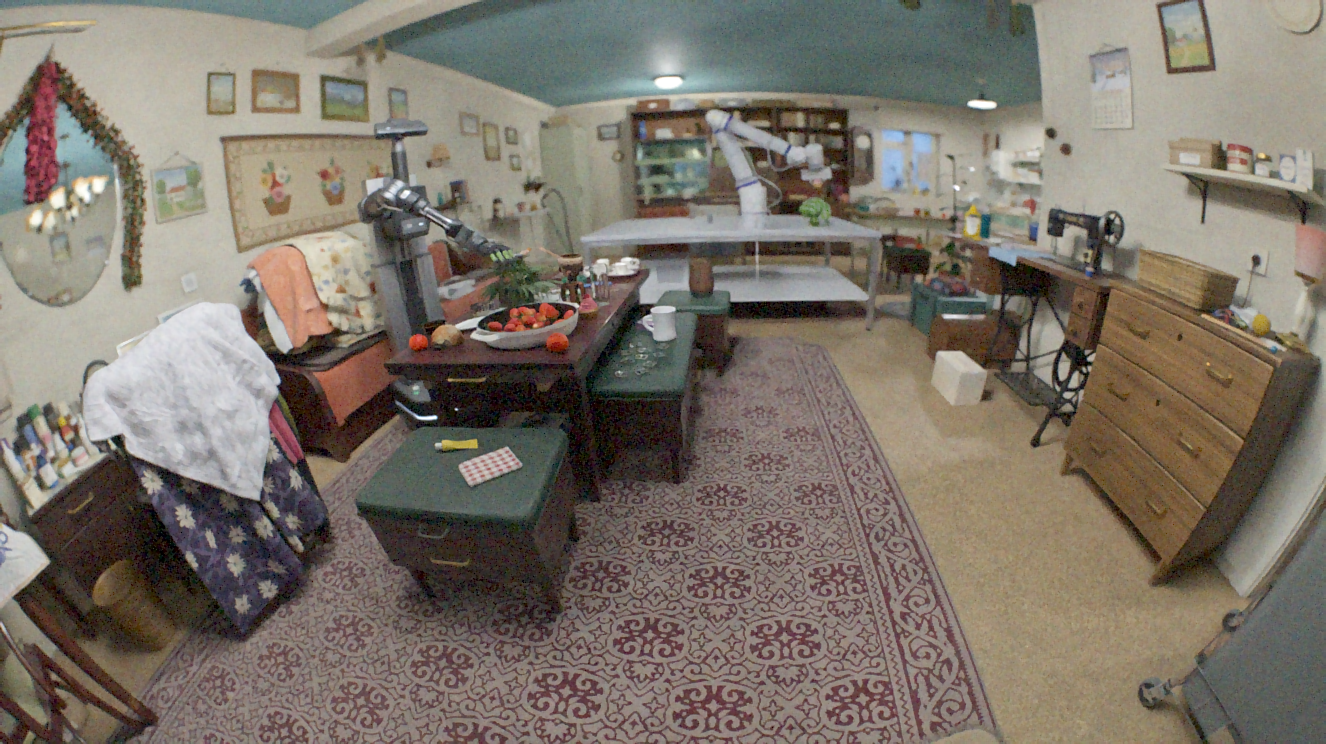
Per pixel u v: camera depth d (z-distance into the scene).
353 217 2.289
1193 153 0.652
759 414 1.900
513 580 0.888
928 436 1.633
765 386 2.150
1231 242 0.652
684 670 0.817
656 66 3.835
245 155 1.387
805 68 3.868
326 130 1.916
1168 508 0.685
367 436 1.805
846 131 5.123
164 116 0.853
